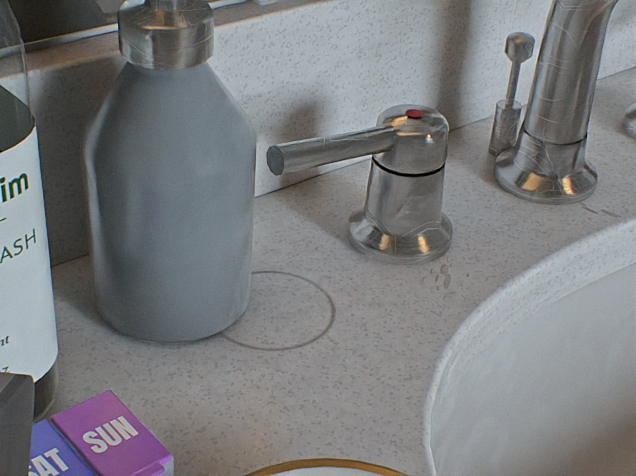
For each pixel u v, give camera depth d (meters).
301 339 0.483
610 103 0.681
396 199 0.522
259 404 0.448
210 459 0.422
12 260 0.384
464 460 0.557
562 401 0.614
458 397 0.528
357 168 0.605
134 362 0.466
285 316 0.496
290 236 0.548
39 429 0.396
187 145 0.426
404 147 0.507
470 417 0.548
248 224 0.465
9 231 0.378
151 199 0.430
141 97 0.425
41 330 0.412
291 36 0.535
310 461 0.389
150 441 0.393
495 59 0.635
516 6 0.623
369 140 0.499
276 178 0.576
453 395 0.521
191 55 0.419
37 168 0.383
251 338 0.482
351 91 0.578
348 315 0.498
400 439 0.436
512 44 0.584
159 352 0.472
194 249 0.446
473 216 0.570
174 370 0.463
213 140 0.431
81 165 0.456
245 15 0.519
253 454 0.426
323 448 0.430
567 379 0.610
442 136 0.510
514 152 0.596
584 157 0.588
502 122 0.609
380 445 0.433
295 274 0.522
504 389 0.568
